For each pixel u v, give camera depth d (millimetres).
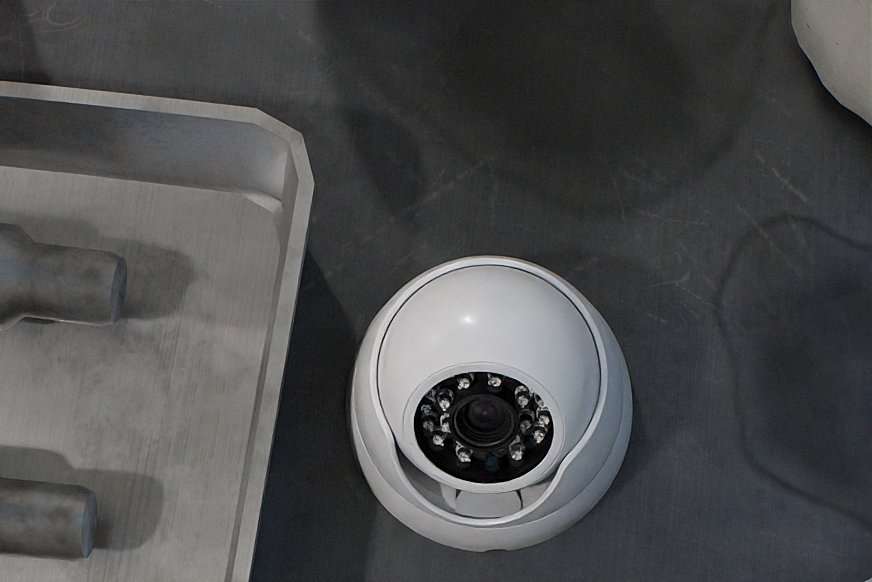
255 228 632
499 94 633
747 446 612
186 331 630
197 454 625
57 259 604
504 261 577
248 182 630
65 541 595
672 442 615
